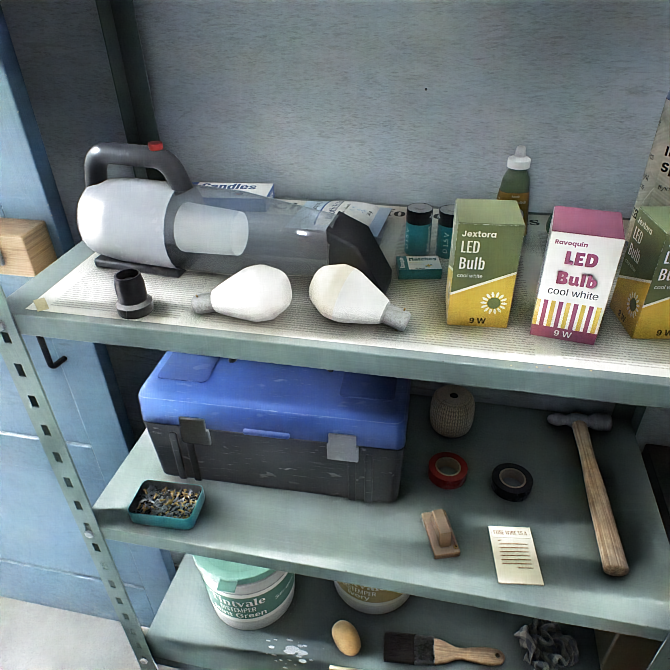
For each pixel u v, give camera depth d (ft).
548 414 3.375
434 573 2.540
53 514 4.454
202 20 2.621
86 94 2.941
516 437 3.224
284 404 2.619
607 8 2.280
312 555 2.627
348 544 2.671
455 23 2.419
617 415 3.331
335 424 2.588
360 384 2.713
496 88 2.527
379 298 1.885
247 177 3.016
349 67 2.605
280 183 2.996
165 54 2.743
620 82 2.416
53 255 2.912
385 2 2.429
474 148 2.692
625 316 1.909
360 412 2.565
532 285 2.166
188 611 3.738
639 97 2.432
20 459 4.071
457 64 2.506
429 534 2.663
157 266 2.268
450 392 3.201
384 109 2.677
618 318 1.960
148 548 4.390
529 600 2.428
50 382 3.565
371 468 2.695
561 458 3.088
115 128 3.014
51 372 3.510
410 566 2.571
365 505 2.855
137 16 2.671
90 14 2.710
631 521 2.746
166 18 2.649
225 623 3.667
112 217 2.132
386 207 2.831
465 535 2.699
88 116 3.008
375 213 2.610
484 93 2.549
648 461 3.363
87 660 4.980
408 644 3.489
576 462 3.062
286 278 1.940
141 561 4.524
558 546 2.641
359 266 2.016
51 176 2.773
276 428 2.665
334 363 1.885
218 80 2.761
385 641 3.513
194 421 2.705
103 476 3.971
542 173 2.692
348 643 3.449
